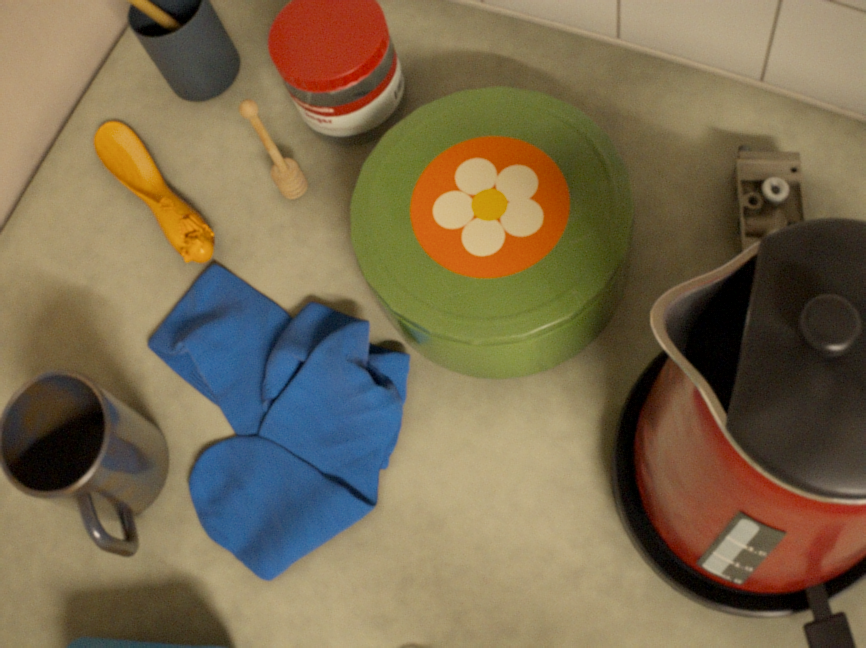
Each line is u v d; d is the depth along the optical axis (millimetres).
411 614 562
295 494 592
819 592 486
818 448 340
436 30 709
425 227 566
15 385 666
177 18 710
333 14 623
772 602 509
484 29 702
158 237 688
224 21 751
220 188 693
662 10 621
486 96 592
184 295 662
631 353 594
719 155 631
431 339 561
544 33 691
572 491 571
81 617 596
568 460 578
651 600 540
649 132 647
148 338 659
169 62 674
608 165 559
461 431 597
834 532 378
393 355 608
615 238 543
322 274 652
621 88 663
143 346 658
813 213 605
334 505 580
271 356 618
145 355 655
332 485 587
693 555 489
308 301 647
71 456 628
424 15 716
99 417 631
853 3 528
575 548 559
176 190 699
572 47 682
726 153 631
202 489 609
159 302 668
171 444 628
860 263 361
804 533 384
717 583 507
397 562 575
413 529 580
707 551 465
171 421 634
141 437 581
